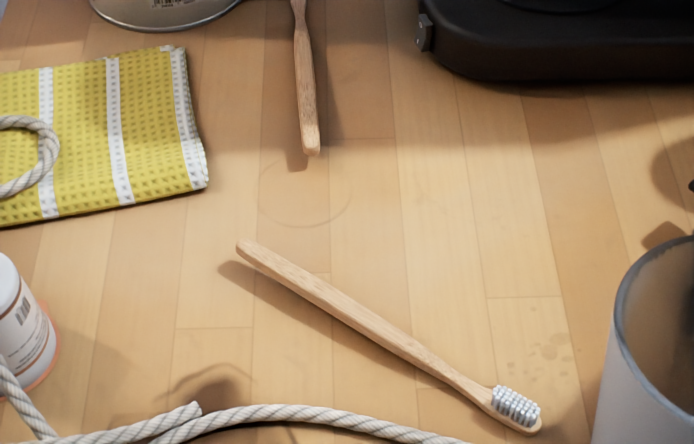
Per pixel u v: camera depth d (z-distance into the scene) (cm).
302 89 62.2
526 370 50.7
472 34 61.8
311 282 52.4
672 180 59.2
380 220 57.3
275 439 48.2
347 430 48.5
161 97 63.2
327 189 59.0
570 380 50.2
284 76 65.6
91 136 61.3
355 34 68.4
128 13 67.9
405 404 49.5
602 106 63.5
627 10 63.2
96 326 52.7
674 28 62.0
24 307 48.1
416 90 64.6
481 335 52.1
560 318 52.8
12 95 63.6
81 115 62.5
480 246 56.0
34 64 66.7
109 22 69.5
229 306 53.5
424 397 49.7
